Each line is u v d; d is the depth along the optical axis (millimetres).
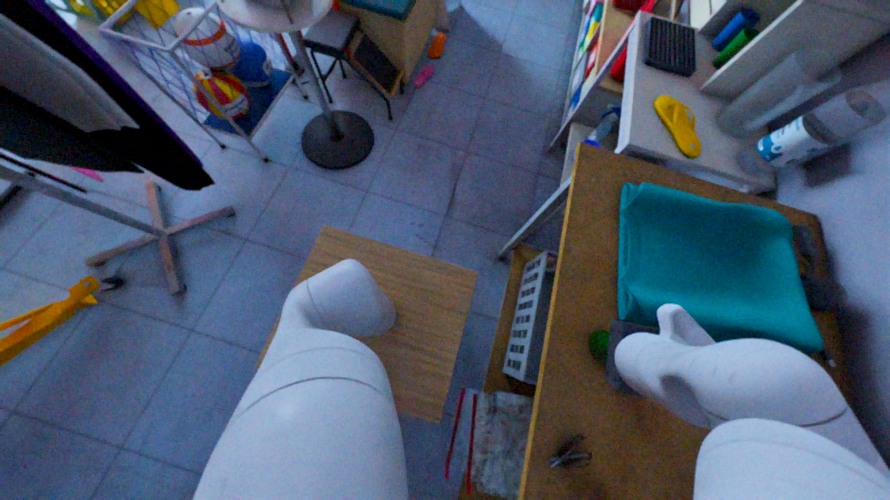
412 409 570
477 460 949
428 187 1508
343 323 317
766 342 181
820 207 652
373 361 179
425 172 1537
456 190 1517
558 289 530
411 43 1542
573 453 443
